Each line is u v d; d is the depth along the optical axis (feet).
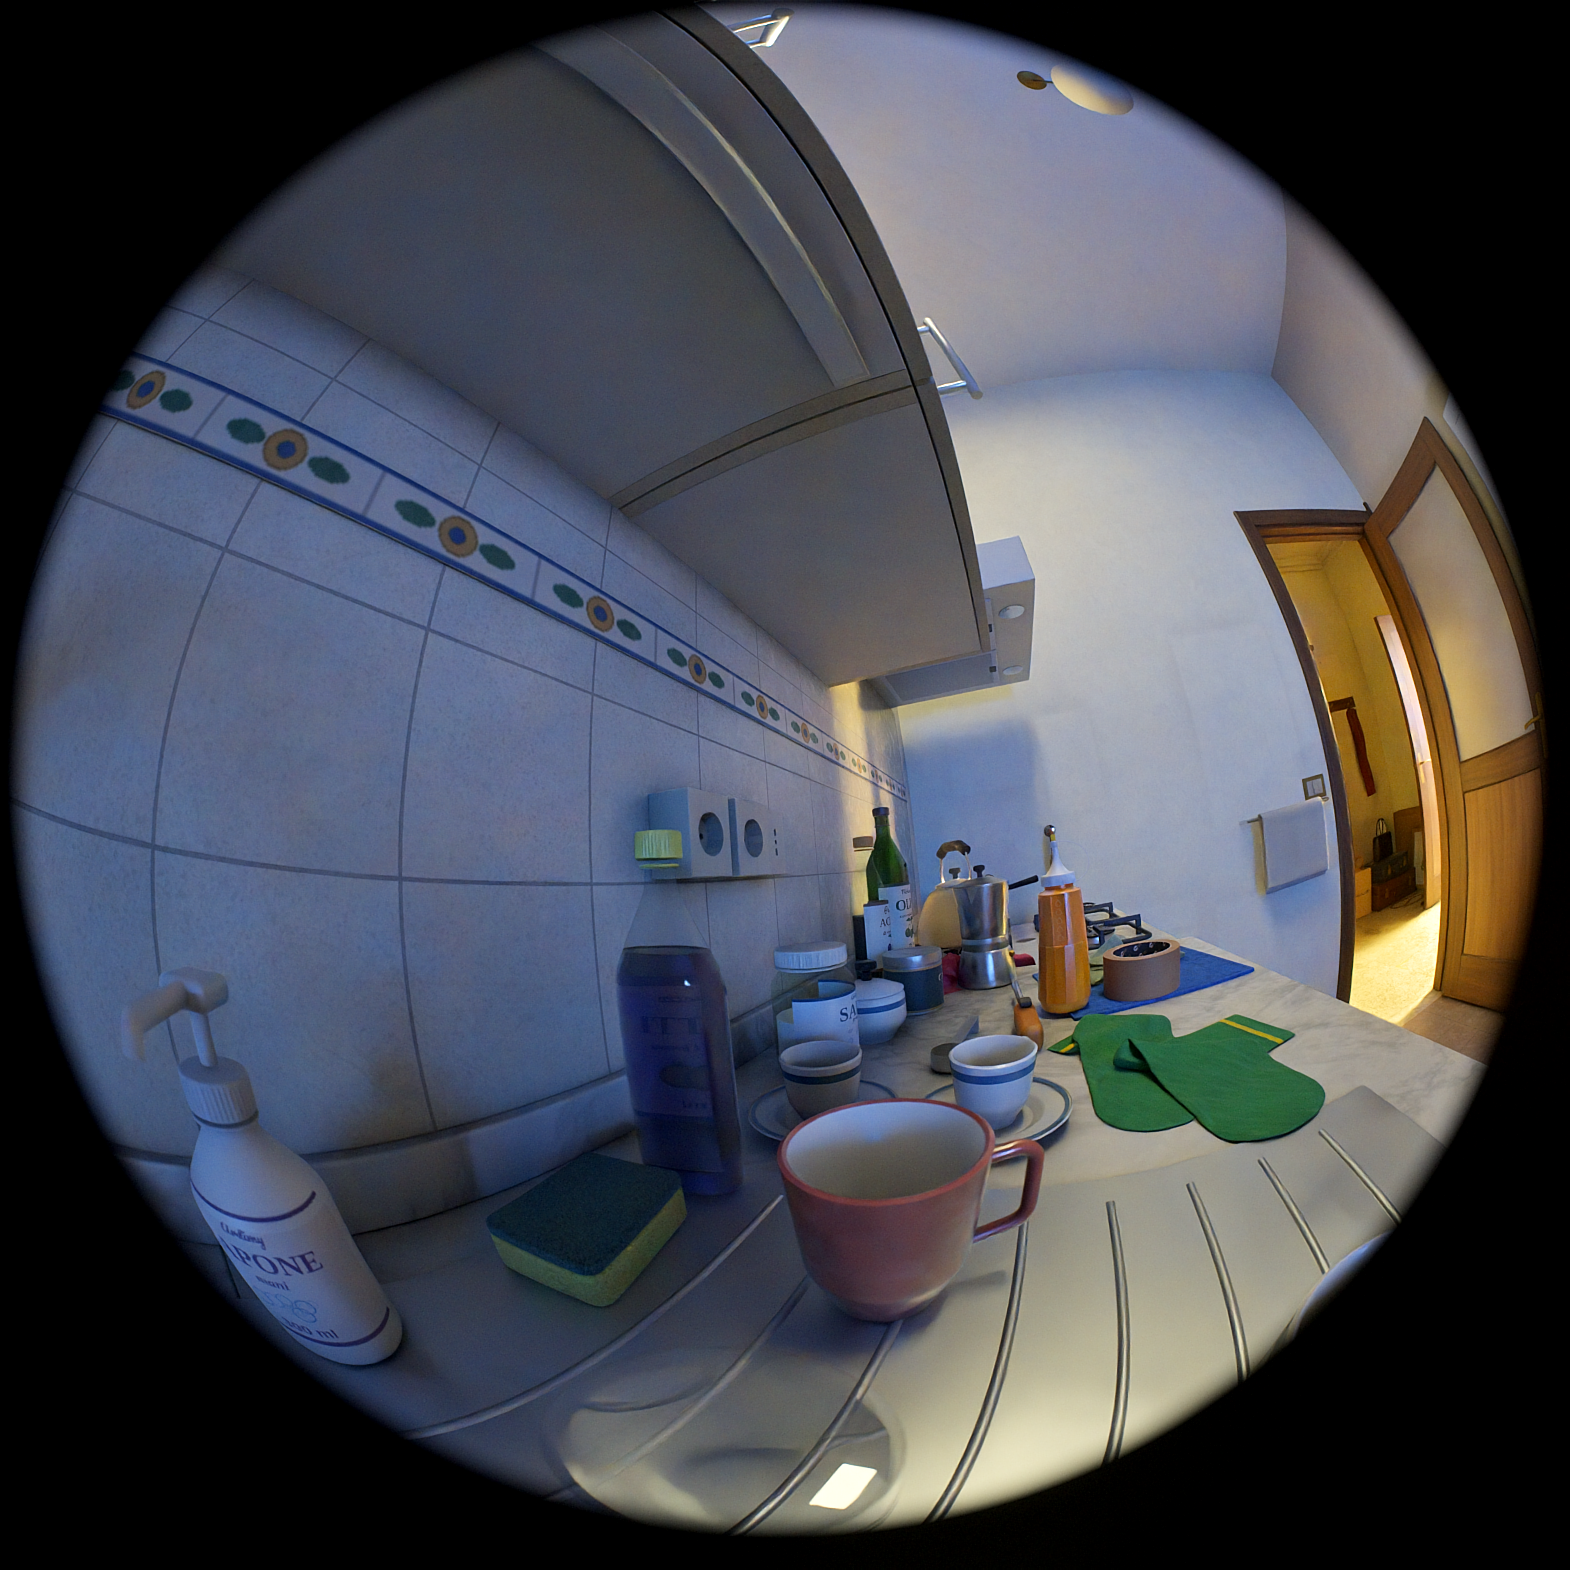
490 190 0.278
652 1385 0.187
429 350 0.632
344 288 0.319
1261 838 3.215
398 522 0.694
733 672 1.954
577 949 1.013
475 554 0.885
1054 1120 0.715
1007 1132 0.760
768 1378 0.216
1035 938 3.210
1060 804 4.510
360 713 0.636
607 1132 0.878
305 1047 0.403
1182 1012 1.063
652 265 0.602
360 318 0.431
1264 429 3.291
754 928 1.753
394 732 0.700
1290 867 2.911
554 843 1.022
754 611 2.145
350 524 0.595
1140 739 4.193
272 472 0.398
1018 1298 0.287
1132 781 4.177
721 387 0.986
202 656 0.337
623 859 1.218
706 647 1.790
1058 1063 1.052
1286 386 2.752
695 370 0.922
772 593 2.011
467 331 0.628
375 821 0.642
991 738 4.965
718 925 1.550
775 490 1.402
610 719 1.264
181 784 0.300
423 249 0.349
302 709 0.527
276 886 0.444
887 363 0.920
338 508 0.558
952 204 2.512
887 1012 1.530
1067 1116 0.705
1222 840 3.571
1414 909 3.136
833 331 0.798
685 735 1.577
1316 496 2.900
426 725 0.766
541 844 0.987
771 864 1.744
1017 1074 0.779
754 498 1.432
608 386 0.924
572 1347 0.229
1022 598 2.925
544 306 0.640
